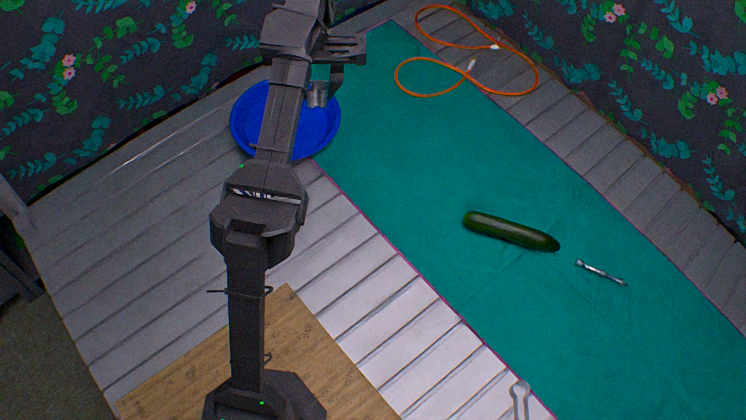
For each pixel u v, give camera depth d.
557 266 1.071
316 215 1.120
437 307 1.026
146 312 1.006
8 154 1.007
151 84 1.159
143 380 0.940
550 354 0.980
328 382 0.934
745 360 0.964
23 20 0.835
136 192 1.139
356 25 1.407
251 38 1.263
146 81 1.145
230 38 1.227
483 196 1.150
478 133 1.234
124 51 1.052
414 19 1.418
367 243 1.104
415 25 1.413
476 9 1.418
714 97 0.984
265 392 0.743
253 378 0.725
